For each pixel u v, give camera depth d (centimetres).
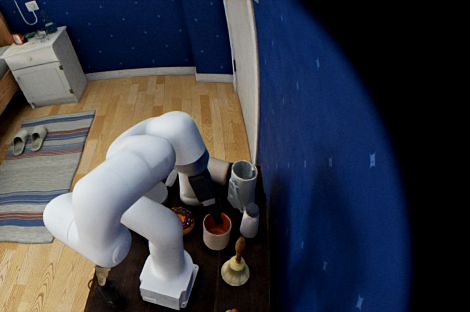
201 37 169.1
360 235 29.2
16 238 183.8
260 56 82.3
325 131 39.3
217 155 162.9
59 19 203.4
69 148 208.2
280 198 84.0
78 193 46.3
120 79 235.5
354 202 30.8
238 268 74.7
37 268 169.8
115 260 52.4
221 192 93.3
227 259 82.6
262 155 113.3
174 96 201.8
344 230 35.2
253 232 79.8
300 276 60.2
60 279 161.4
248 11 74.2
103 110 219.5
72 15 197.3
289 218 72.9
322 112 38.8
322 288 44.6
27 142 229.4
